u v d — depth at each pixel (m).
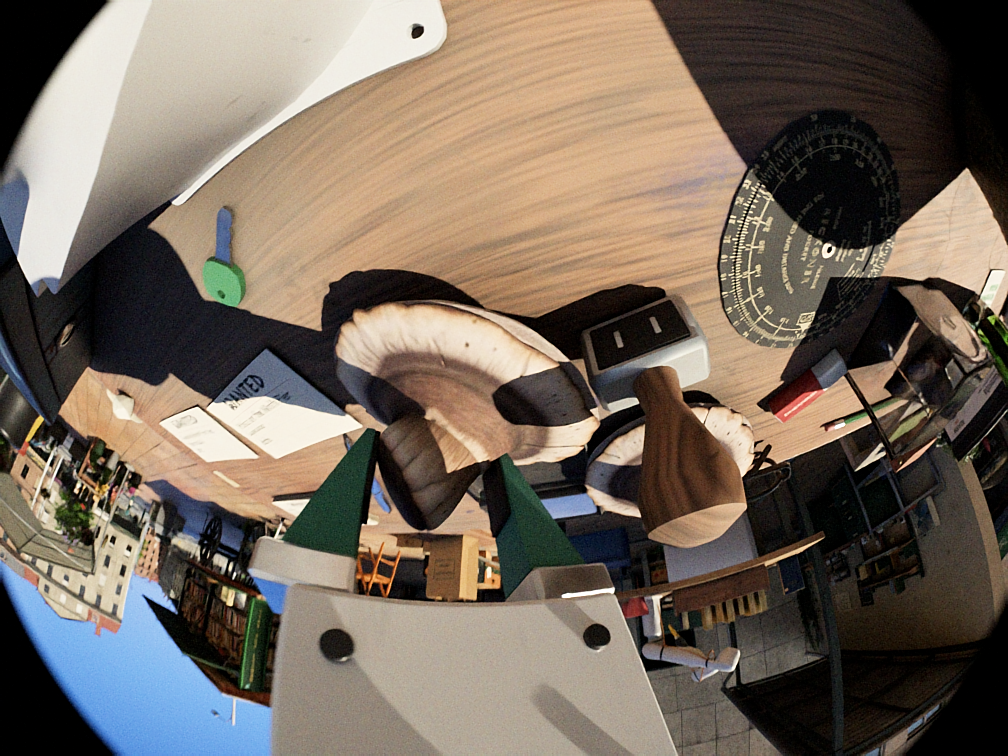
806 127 0.062
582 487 0.233
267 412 0.187
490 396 0.113
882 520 1.681
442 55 0.063
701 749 2.694
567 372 0.105
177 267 0.103
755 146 0.074
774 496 1.226
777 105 0.061
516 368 0.102
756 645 3.769
